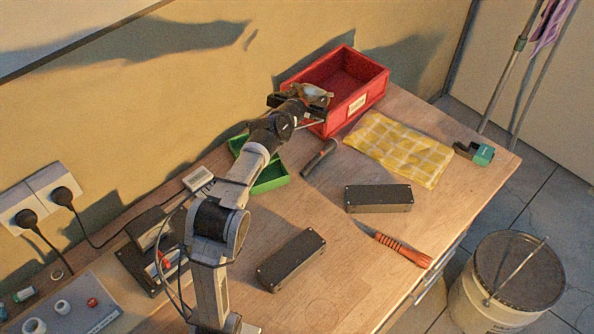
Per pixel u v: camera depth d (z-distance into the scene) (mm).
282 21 1300
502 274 1663
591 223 2260
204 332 896
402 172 1339
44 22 813
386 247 1188
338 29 1539
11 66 815
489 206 2322
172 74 1109
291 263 1113
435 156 1370
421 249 1185
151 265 1111
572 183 2413
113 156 1120
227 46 1194
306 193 1293
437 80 2608
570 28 2053
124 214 1248
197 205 747
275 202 1274
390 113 1491
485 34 2404
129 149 1147
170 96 1146
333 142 1368
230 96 1321
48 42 839
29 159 951
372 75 1503
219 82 1252
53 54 860
